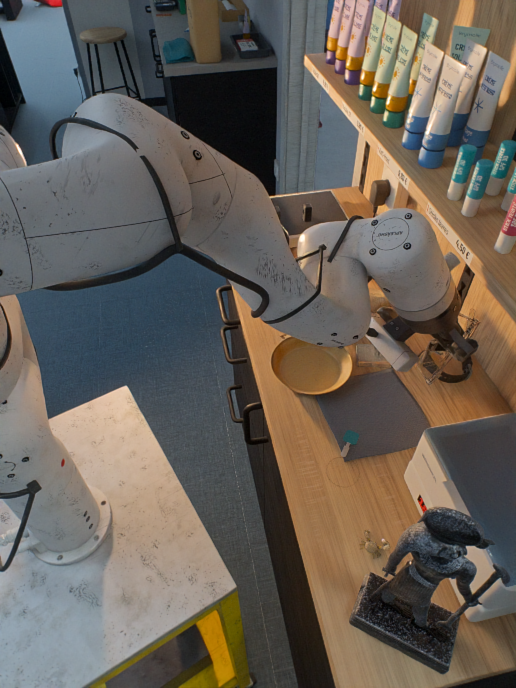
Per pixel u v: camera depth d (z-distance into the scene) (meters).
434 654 0.552
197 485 1.733
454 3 0.797
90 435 0.864
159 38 2.382
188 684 1.148
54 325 2.306
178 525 0.750
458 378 0.847
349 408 0.827
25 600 0.680
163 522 0.754
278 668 1.352
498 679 0.693
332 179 3.214
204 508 1.674
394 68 0.783
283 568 1.152
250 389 1.264
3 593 0.687
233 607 0.741
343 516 0.700
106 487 0.795
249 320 0.981
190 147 0.380
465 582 0.444
